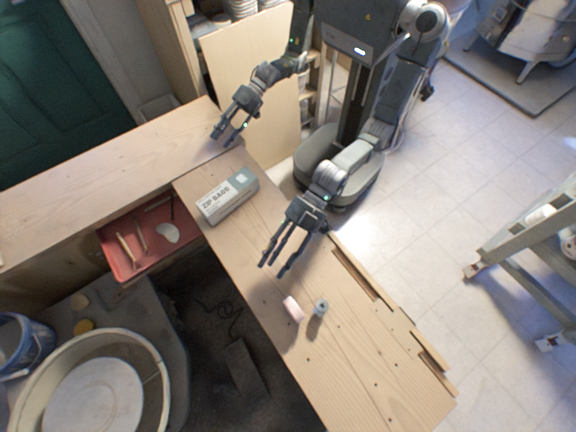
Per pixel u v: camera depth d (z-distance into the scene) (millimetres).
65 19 1457
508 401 1377
